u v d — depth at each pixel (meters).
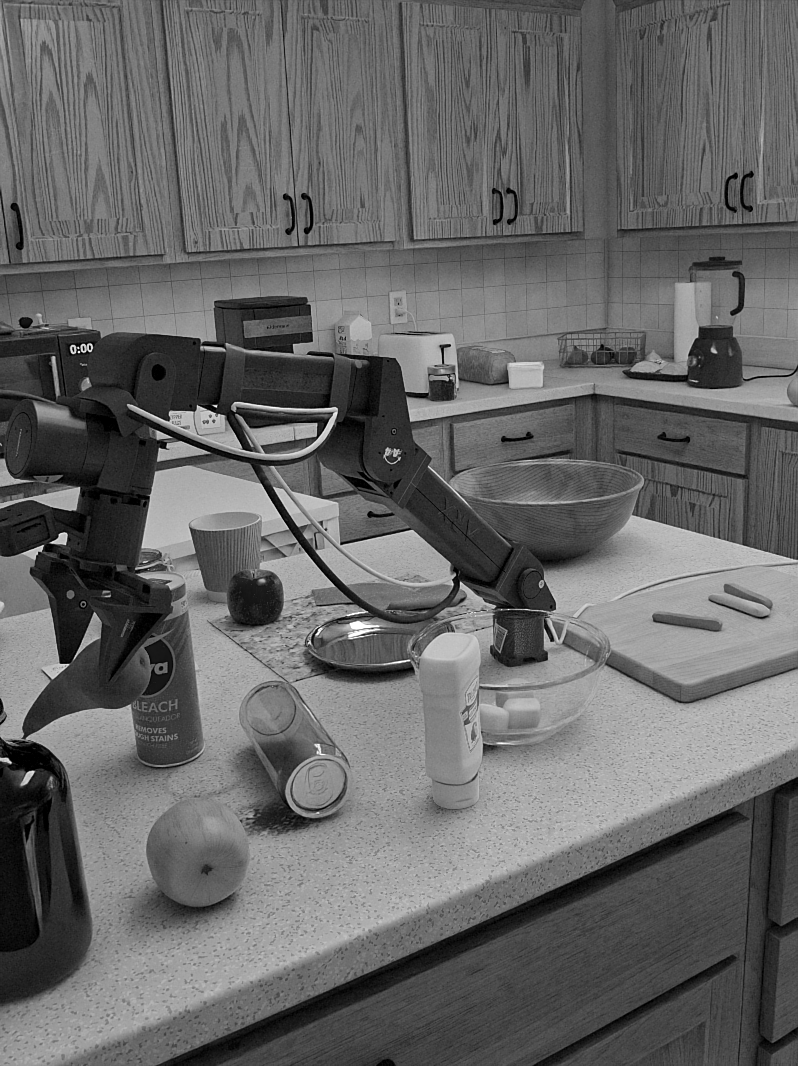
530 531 1.492
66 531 0.808
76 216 2.740
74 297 3.085
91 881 0.820
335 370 0.937
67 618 0.879
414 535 1.743
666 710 1.061
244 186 2.965
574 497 1.718
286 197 3.019
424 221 3.294
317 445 0.868
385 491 1.002
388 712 1.092
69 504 2.268
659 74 3.309
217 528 1.510
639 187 3.479
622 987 0.925
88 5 2.648
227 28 2.845
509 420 3.261
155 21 2.759
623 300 4.090
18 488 2.538
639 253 3.968
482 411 3.225
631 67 3.413
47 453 0.773
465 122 3.300
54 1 2.600
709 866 0.955
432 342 3.224
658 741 0.997
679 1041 1.002
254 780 0.966
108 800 0.943
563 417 3.373
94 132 2.719
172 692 0.980
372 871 0.815
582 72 3.521
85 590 0.890
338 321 3.487
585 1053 0.917
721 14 3.062
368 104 3.118
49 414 0.778
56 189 2.699
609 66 3.926
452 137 3.286
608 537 1.545
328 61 3.018
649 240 3.911
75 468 0.793
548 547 1.514
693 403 3.041
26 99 2.617
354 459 0.977
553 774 0.948
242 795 0.940
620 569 1.511
